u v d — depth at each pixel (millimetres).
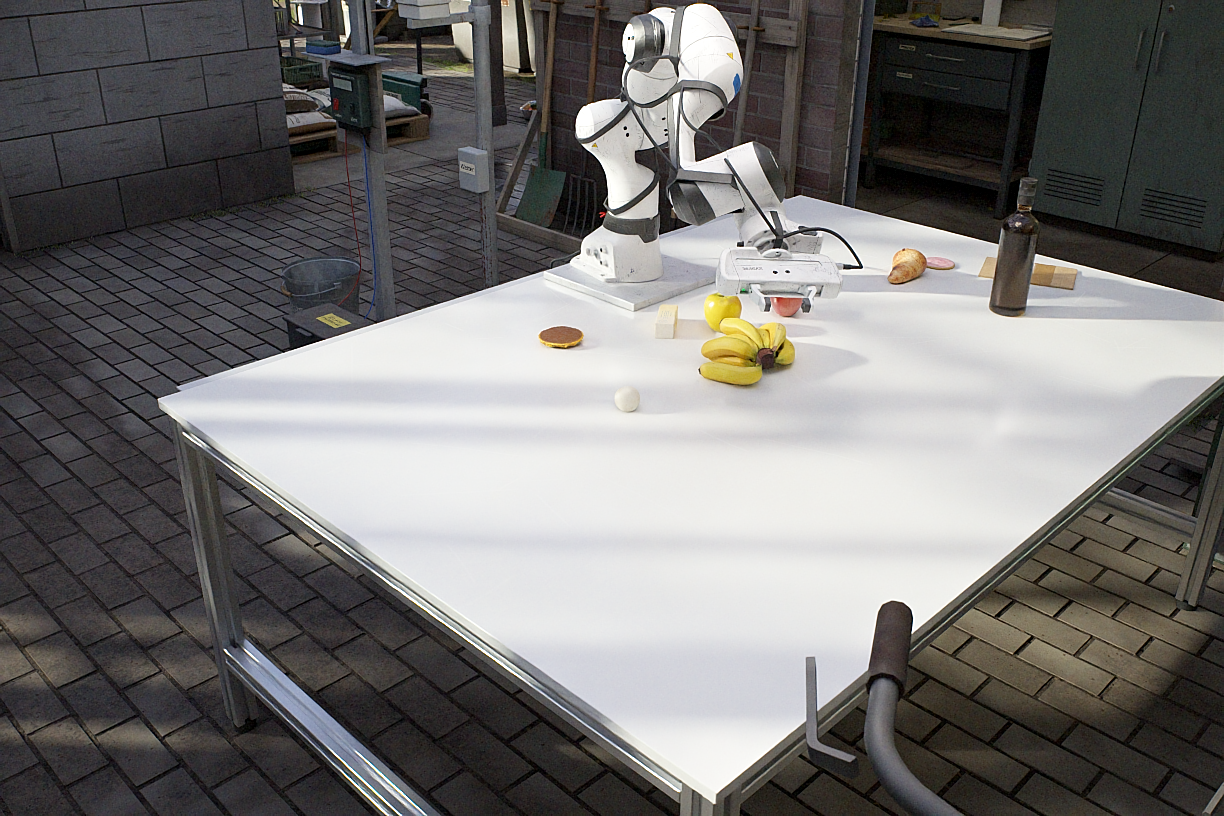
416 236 5248
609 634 1394
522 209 5392
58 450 3360
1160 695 2417
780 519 1637
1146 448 1944
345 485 1714
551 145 5511
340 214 5558
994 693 2418
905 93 5690
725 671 1332
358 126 3442
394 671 2471
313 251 5044
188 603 2688
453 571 1513
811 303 1739
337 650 2533
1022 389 2041
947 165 5696
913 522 1632
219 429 1876
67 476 3222
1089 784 2184
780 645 1377
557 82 5340
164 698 2383
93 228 5199
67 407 3619
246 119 5563
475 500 1678
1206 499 2564
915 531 1611
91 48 4935
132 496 3126
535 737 2291
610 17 4834
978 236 5315
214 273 4774
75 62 4906
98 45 4952
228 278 4720
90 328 4218
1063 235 5344
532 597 1462
